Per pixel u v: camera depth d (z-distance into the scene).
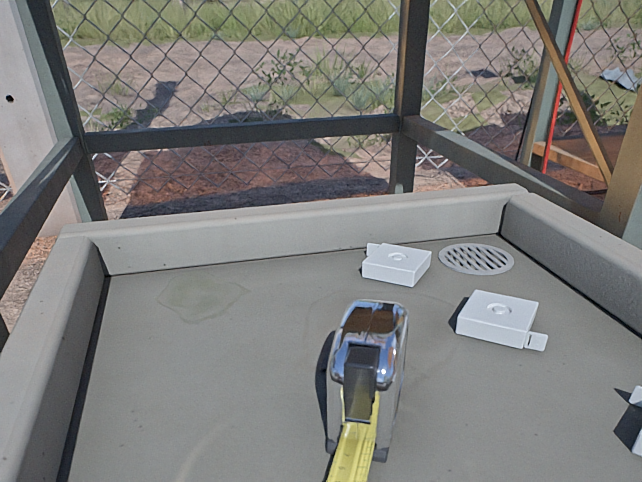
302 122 0.918
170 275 0.480
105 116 2.228
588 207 0.528
